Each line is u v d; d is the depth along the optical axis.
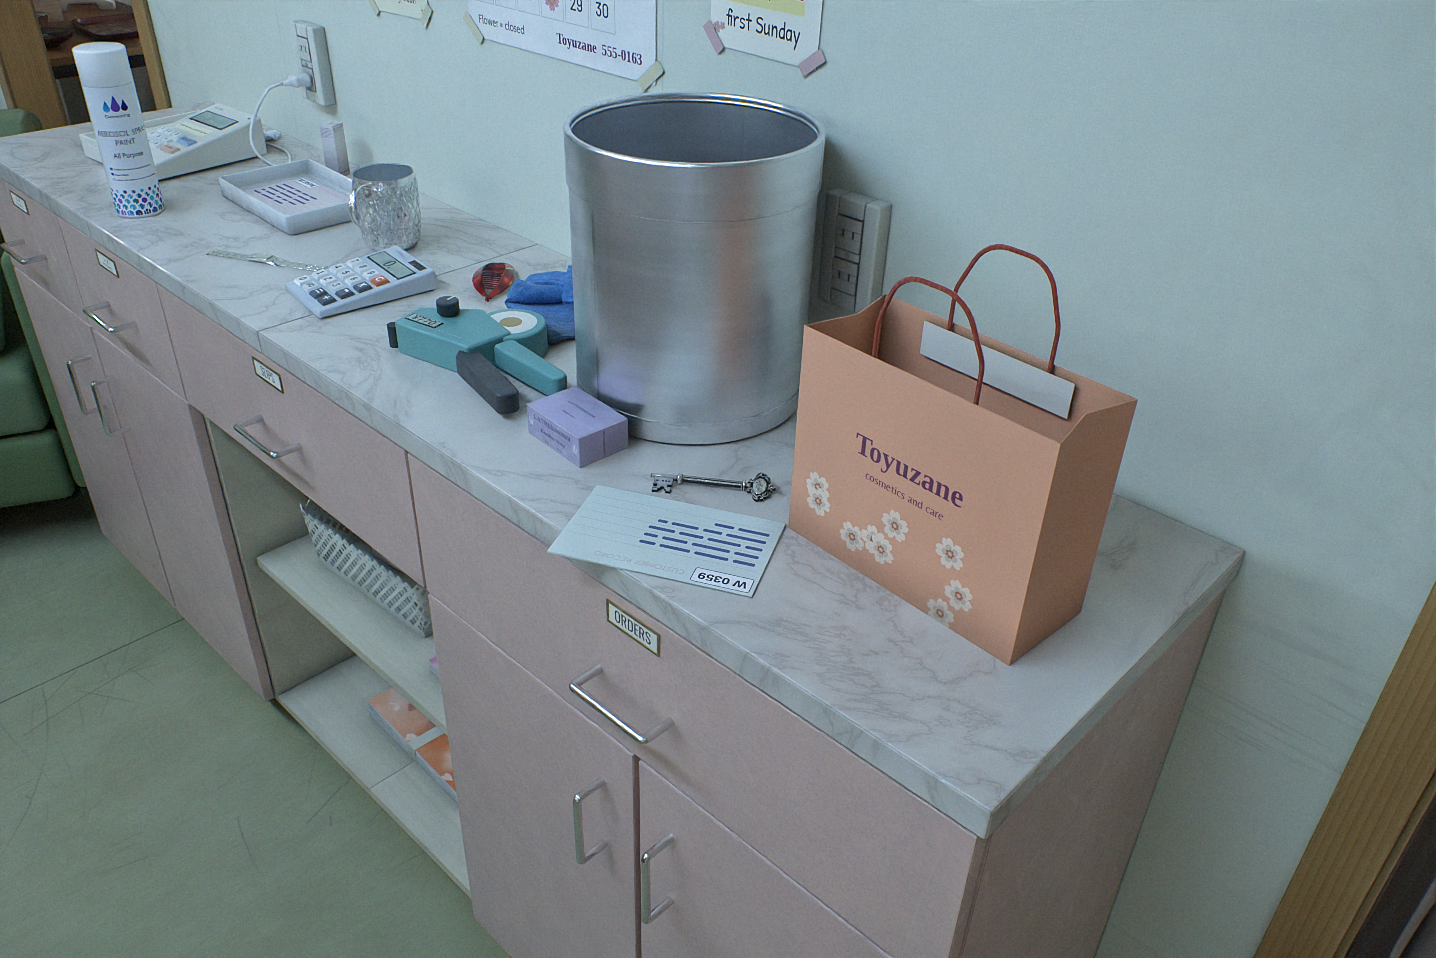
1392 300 0.839
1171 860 1.196
